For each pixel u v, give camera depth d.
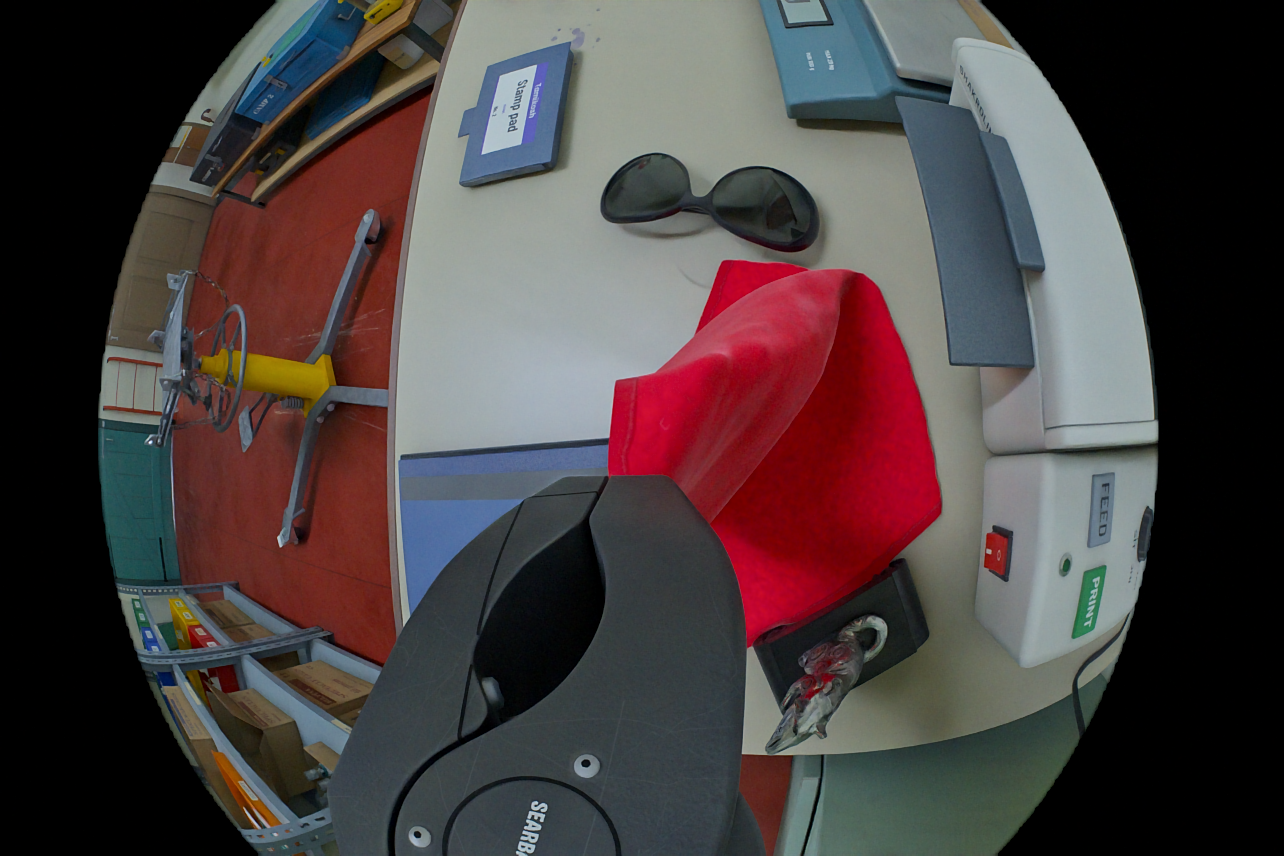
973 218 0.168
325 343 1.451
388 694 0.074
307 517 1.598
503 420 0.357
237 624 1.505
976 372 0.254
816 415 0.286
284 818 0.480
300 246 1.717
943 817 0.196
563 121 0.354
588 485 0.135
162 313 2.054
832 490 0.282
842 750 0.269
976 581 0.248
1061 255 0.125
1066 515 0.143
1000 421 0.210
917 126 0.176
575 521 0.117
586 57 0.351
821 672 0.217
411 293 0.394
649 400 0.160
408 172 1.497
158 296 1.961
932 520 0.256
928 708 0.251
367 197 1.567
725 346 0.178
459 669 0.079
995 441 0.221
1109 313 0.106
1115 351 0.105
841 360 0.282
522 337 0.354
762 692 0.290
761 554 0.295
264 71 0.974
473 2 0.409
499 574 0.100
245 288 1.913
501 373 0.359
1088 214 0.105
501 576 0.099
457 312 0.375
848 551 0.277
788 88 0.267
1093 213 0.102
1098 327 0.113
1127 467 0.124
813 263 0.291
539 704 0.073
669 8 0.329
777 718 0.286
